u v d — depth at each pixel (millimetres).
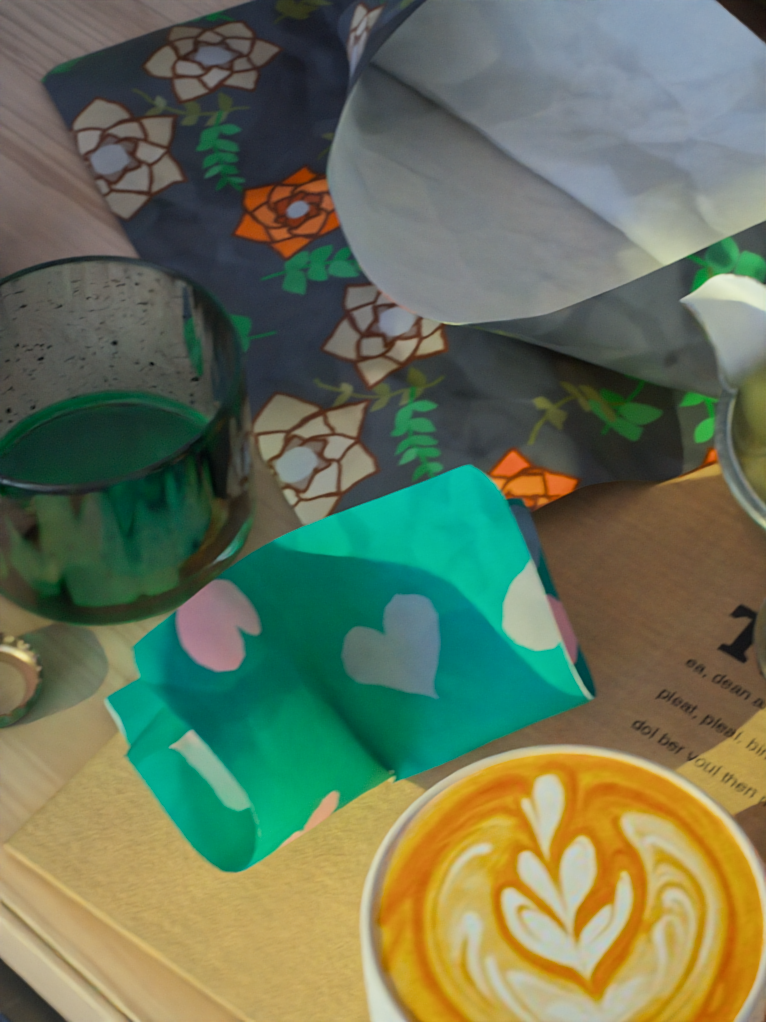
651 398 679
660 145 732
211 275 721
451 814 518
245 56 781
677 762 604
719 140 730
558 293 702
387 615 597
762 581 638
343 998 566
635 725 611
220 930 578
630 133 738
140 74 777
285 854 591
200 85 772
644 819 515
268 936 577
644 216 707
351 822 596
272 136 758
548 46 759
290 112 765
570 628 597
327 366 690
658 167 723
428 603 593
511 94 756
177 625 553
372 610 597
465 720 596
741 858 508
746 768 602
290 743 558
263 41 787
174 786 561
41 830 598
